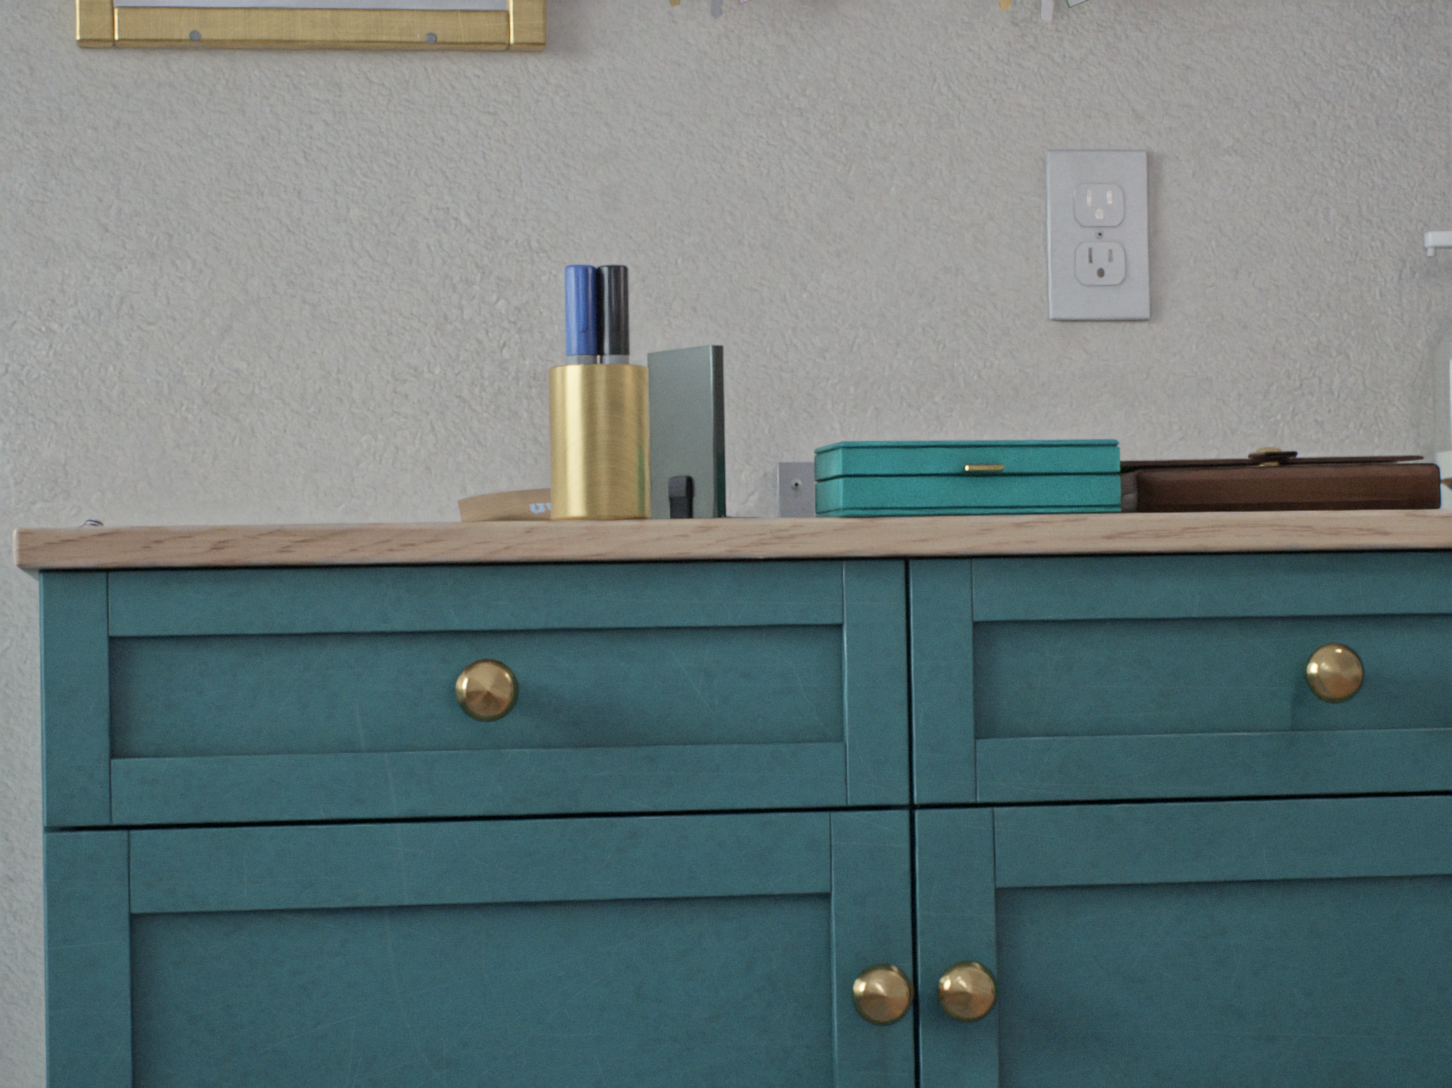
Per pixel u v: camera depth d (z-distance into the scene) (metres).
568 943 1.911
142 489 2.217
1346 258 2.345
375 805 1.889
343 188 2.241
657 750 1.914
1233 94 2.335
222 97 2.230
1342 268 2.344
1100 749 1.952
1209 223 2.330
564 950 1.911
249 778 1.879
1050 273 2.307
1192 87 2.331
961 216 2.304
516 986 1.906
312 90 2.239
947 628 1.940
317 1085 1.888
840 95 2.293
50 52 2.214
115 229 2.218
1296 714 1.979
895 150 2.298
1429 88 2.356
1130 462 2.032
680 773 1.915
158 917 1.877
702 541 1.908
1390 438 2.346
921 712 1.937
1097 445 1.949
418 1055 1.897
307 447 2.234
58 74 2.215
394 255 2.245
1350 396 2.343
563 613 1.907
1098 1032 1.956
